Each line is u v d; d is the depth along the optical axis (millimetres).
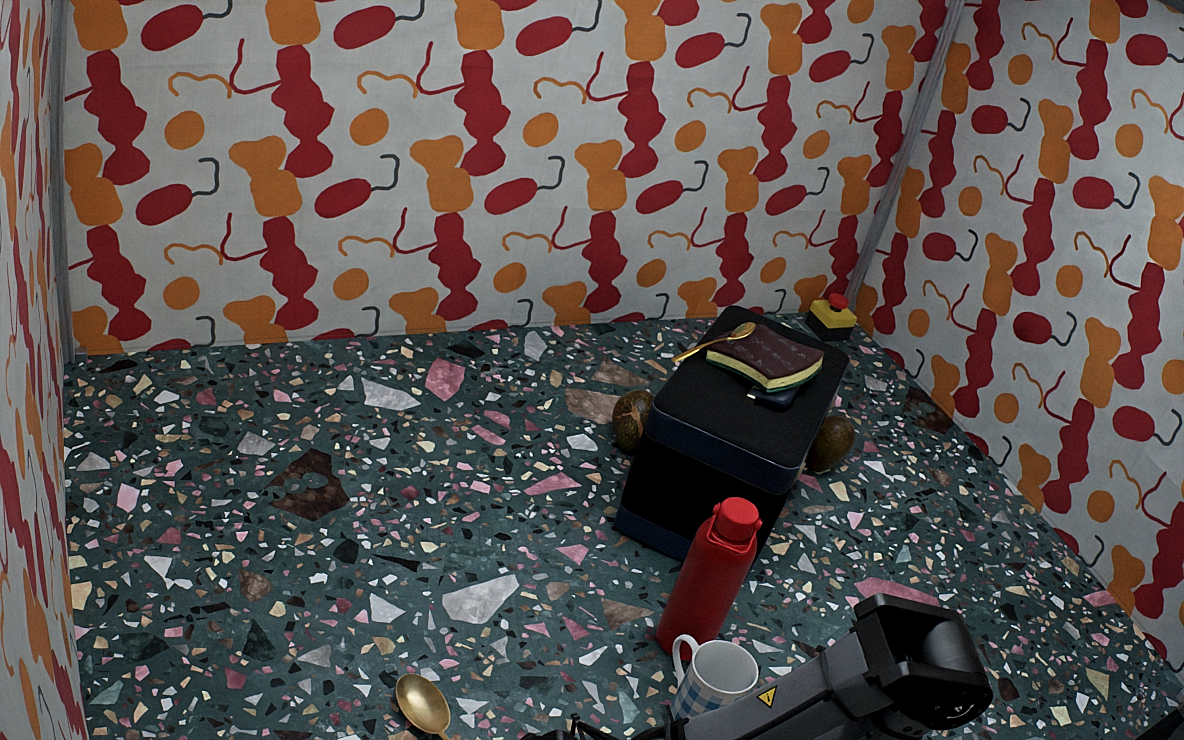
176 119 1261
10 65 678
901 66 1705
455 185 1510
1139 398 1394
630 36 1466
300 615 1126
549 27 1406
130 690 973
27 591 656
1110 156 1403
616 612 1242
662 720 1113
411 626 1153
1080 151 1459
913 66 1716
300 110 1332
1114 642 1354
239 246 1421
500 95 1445
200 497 1241
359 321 1591
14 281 767
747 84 1604
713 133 1640
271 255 1453
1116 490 1442
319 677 1060
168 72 1215
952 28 1674
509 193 1557
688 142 1631
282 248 1454
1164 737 1214
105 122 1216
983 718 1192
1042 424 1588
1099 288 1455
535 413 1544
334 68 1315
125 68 1183
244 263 1442
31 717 537
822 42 1607
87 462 1236
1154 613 1360
